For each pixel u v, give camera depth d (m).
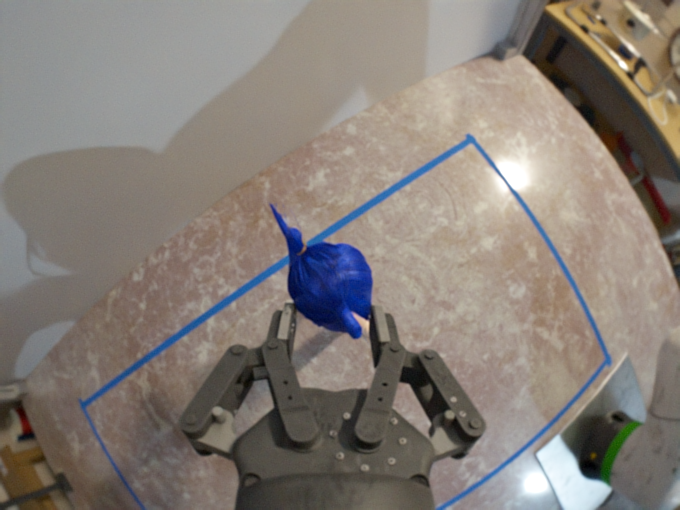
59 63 0.150
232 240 0.503
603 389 0.380
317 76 0.389
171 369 0.467
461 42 0.469
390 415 0.122
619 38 0.505
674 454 0.148
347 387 0.442
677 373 0.193
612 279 0.427
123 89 0.227
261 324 0.471
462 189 0.487
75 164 0.253
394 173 0.502
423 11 0.351
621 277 0.425
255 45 0.285
